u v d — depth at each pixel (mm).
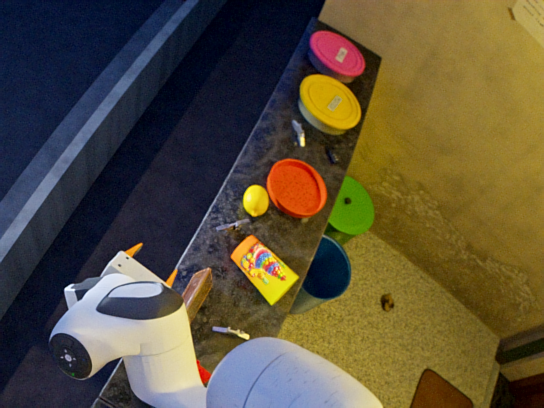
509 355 1618
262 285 944
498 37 687
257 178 1045
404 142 1349
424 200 1508
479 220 1345
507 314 1588
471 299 1732
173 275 890
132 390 700
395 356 1804
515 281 1402
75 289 771
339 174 1035
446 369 1767
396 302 1848
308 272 1884
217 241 1022
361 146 1526
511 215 1182
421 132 1250
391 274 1874
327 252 1697
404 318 1831
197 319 992
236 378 437
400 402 1763
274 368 410
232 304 992
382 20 981
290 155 1053
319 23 1142
